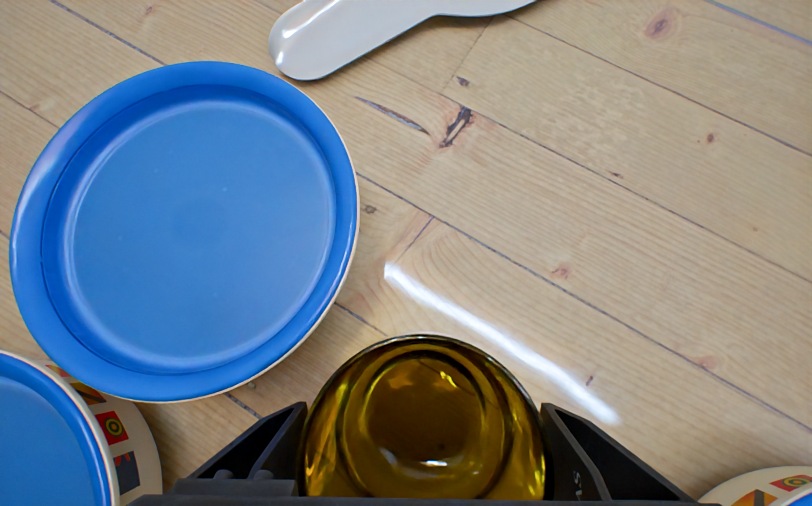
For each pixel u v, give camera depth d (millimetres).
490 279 214
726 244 212
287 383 208
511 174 227
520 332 207
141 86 181
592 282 211
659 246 214
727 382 197
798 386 195
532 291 212
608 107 234
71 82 256
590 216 219
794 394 195
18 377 154
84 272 176
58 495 156
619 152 227
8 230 235
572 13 249
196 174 184
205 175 183
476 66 244
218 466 113
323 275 160
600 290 210
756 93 231
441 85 242
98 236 179
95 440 147
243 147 186
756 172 220
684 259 212
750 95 231
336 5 245
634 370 201
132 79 180
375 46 237
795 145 223
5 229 235
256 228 176
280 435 115
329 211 176
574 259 215
